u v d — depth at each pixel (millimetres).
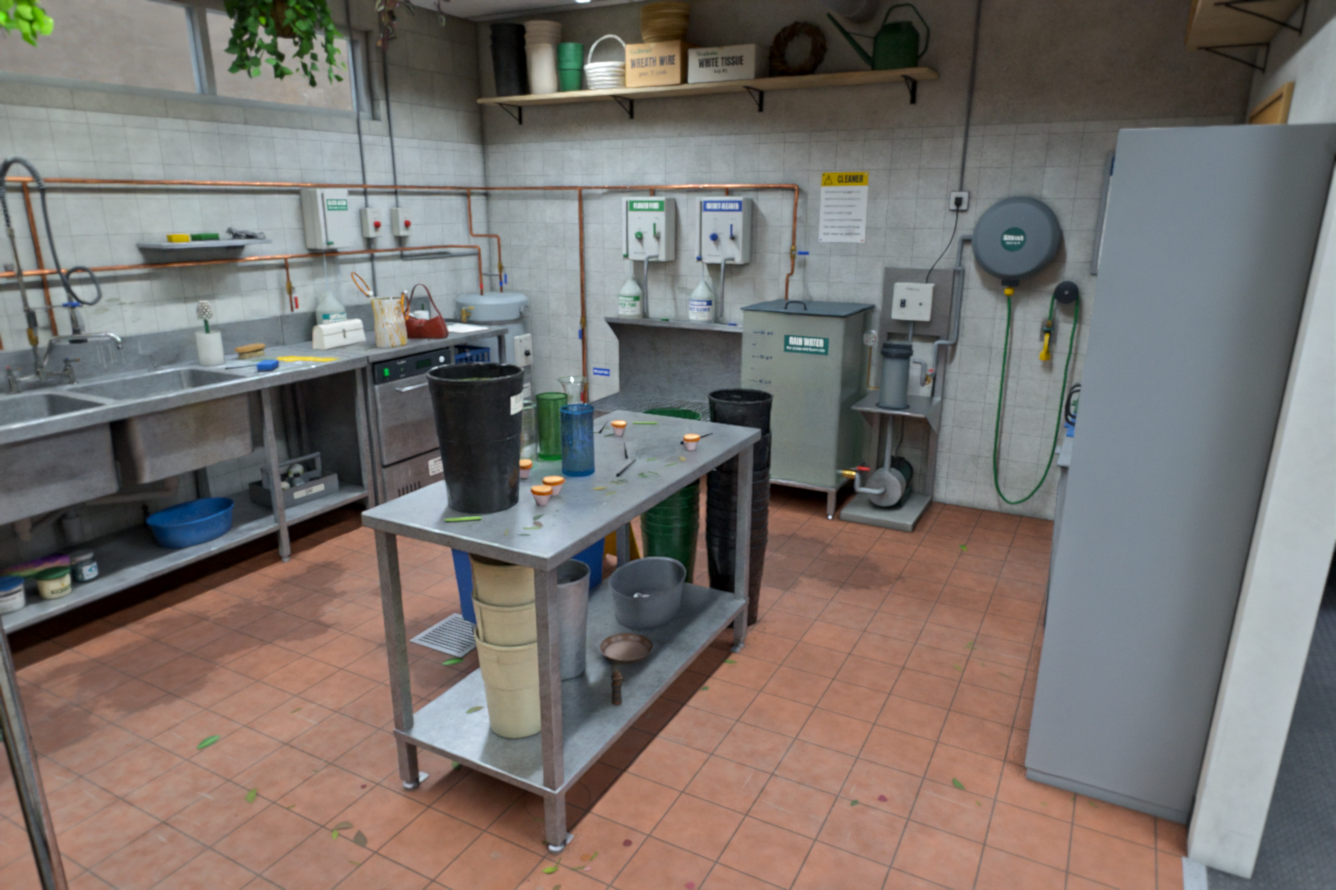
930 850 2230
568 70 4937
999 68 4120
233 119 4114
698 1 4742
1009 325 4294
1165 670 2240
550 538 2041
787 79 4344
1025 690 2958
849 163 4567
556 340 5796
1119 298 2073
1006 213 4100
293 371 3864
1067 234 4155
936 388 4596
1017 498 4590
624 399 5464
